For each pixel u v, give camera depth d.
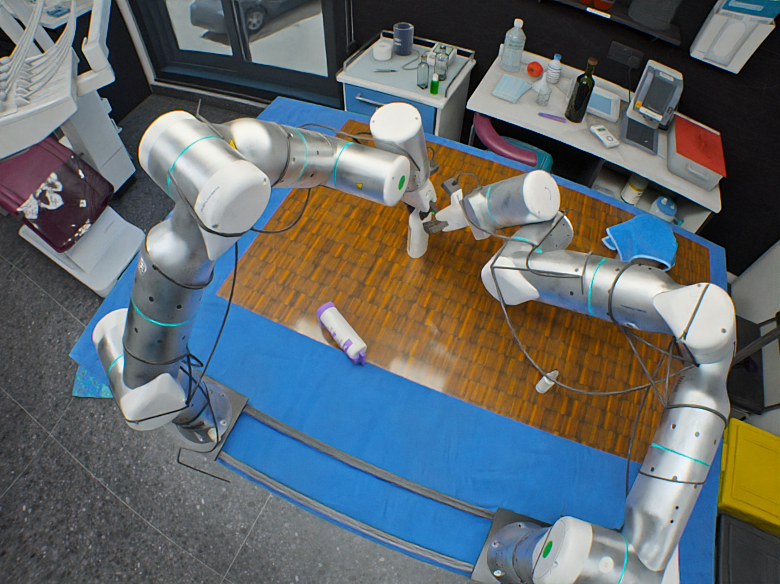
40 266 2.265
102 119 2.107
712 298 0.502
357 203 1.388
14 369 1.895
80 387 1.856
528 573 0.622
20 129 1.170
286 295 1.211
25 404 1.797
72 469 1.649
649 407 1.041
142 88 3.079
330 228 1.335
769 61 1.254
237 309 1.187
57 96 1.198
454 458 0.989
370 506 0.928
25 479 1.604
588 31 1.531
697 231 1.540
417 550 0.860
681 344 0.537
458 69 1.775
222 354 1.116
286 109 1.659
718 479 0.923
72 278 2.220
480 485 0.954
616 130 1.569
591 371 1.101
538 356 1.124
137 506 1.596
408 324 1.170
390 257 1.281
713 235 1.980
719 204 1.386
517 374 1.098
